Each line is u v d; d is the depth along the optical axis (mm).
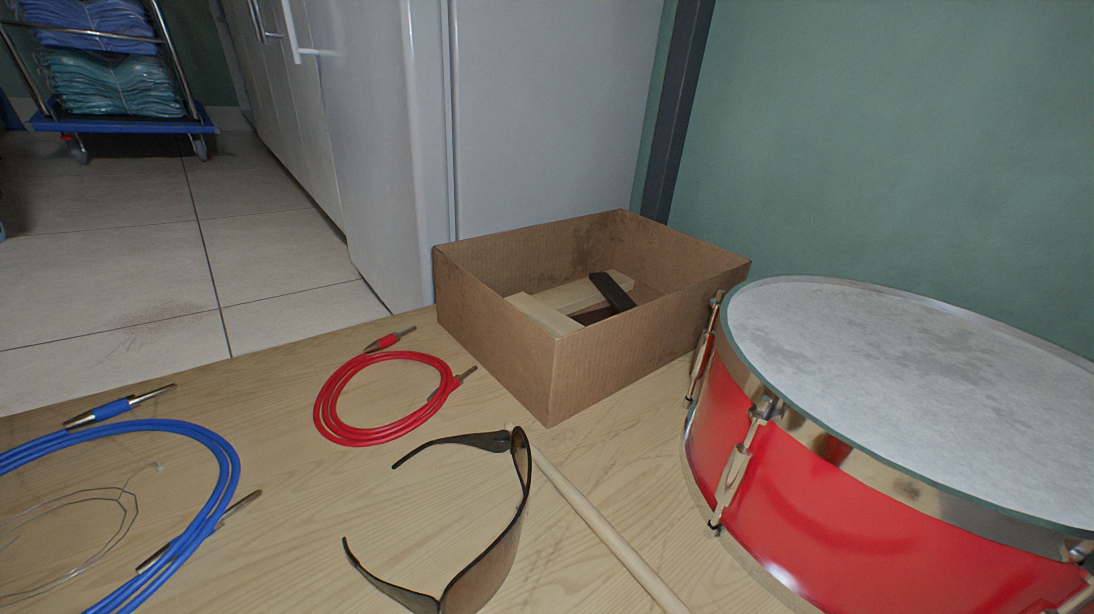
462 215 678
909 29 535
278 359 502
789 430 279
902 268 597
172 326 869
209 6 2169
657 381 525
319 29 785
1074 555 220
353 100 738
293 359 504
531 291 684
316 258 1174
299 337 871
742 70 695
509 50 606
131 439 395
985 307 544
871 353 351
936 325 401
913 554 256
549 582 317
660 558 339
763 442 305
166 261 1092
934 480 245
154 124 1699
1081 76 453
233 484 346
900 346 364
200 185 1599
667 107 725
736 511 339
